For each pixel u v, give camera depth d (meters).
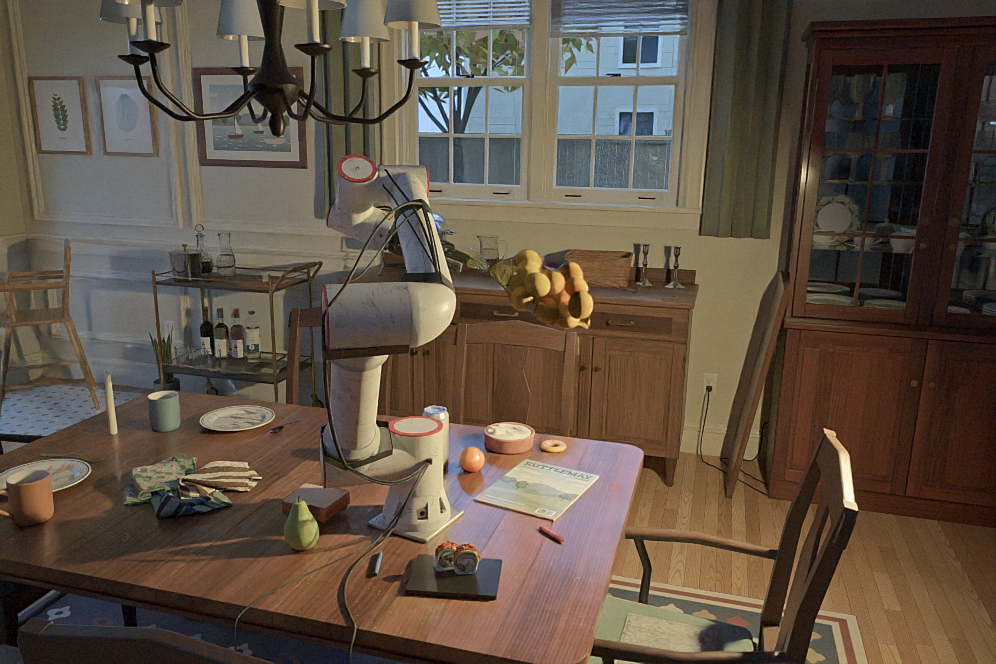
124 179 4.778
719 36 3.615
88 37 4.627
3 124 4.871
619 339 3.603
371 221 1.675
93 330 5.105
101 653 0.969
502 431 2.135
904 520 3.435
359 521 1.728
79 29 4.632
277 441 2.175
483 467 2.022
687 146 3.820
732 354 3.982
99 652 0.970
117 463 2.016
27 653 1.009
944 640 2.610
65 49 4.690
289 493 1.859
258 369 4.460
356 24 1.870
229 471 1.928
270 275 4.462
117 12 1.627
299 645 2.520
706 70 3.708
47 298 5.129
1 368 4.352
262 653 2.479
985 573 3.023
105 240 4.868
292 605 1.416
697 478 3.827
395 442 1.640
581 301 1.676
